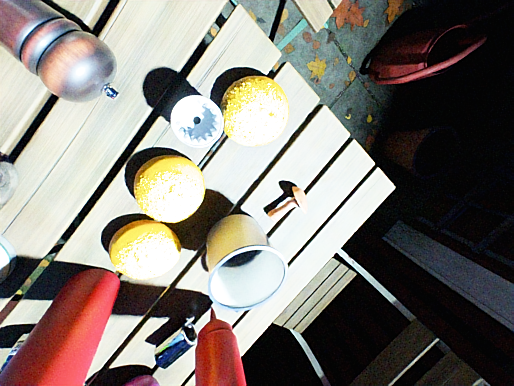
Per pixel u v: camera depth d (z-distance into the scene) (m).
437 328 0.924
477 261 0.930
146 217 0.257
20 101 0.191
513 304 0.803
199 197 0.239
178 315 0.326
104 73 0.165
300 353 1.272
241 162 0.266
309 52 0.940
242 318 0.371
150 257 0.238
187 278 0.306
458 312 0.906
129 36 0.194
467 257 0.957
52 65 0.147
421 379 0.635
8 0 0.140
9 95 0.188
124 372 0.336
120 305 0.292
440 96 1.227
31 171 0.210
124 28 0.191
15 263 0.236
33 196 0.218
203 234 0.288
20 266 0.239
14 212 0.219
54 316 0.205
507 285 0.832
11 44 0.145
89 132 0.211
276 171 0.284
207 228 0.286
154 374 0.357
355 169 0.319
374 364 0.707
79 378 0.182
